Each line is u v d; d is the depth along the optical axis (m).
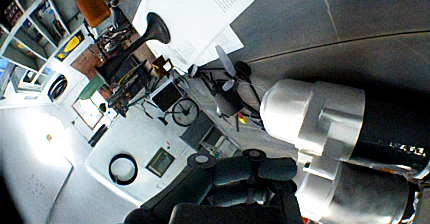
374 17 0.108
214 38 0.260
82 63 2.476
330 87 0.163
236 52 0.259
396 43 0.107
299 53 0.195
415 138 0.089
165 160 3.225
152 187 2.906
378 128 0.116
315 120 0.139
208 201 0.066
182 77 0.465
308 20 0.155
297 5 0.149
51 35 0.884
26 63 0.481
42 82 0.995
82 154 2.147
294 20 0.165
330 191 0.099
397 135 0.103
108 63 0.241
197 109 3.586
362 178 0.096
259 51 0.231
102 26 1.570
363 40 0.132
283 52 0.208
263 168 0.076
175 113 3.233
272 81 0.264
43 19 0.568
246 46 0.237
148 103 3.082
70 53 1.667
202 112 3.154
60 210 0.502
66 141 1.802
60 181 0.890
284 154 0.483
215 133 2.927
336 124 0.139
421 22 0.073
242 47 0.244
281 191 0.072
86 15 0.183
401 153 0.098
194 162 0.067
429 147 0.075
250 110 0.366
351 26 0.131
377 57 0.133
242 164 0.074
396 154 0.101
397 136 0.102
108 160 2.310
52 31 0.878
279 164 0.075
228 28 0.228
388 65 0.129
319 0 0.132
